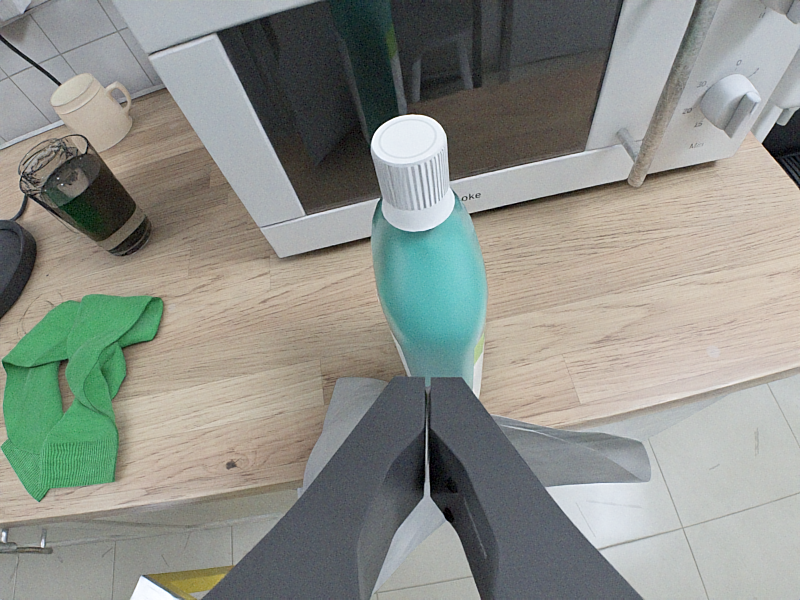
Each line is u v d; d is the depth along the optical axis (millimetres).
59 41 542
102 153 582
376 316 378
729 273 341
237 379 371
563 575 66
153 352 400
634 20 251
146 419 367
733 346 313
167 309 422
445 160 141
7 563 1207
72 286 463
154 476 341
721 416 1092
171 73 238
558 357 334
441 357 190
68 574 1167
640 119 325
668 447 1082
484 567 82
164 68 234
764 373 299
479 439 95
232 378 373
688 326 327
